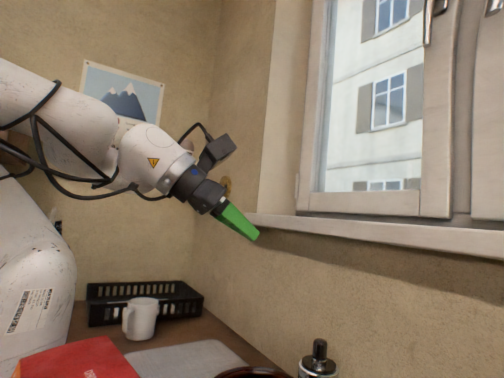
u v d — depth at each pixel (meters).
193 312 0.970
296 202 0.961
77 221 1.045
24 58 0.988
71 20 1.060
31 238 0.444
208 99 1.343
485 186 0.502
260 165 0.893
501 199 0.482
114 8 1.137
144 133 0.433
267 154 0.907
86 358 0.258
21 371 0.247
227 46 1.253
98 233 1.081
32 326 0.346
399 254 0.484
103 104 0.406
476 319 0.384
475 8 0.587
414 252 0.464
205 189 0.449
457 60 0.593
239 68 1.118
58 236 0.473
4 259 0.429
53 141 0.381
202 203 0.452
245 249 0.901
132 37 1.170
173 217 1.235
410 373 0.443
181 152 0.455
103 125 0.395
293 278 0.697
